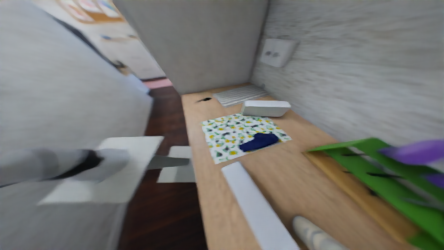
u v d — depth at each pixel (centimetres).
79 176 27.9
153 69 254.6
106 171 32.7
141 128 130.6
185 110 41.1
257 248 15.0
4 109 47.5
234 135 30.3
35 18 73.9
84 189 32.2
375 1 15.6
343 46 20.5
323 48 23.4
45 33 75.8
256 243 15.4
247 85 53.9
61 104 67.3
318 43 23.9
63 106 67.8
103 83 105.5
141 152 40.9
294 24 26.8
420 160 10.0
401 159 11.0
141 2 22.9
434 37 13.0
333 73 23.6
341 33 20.0
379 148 14.5
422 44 13.8
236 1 27.2
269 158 24.9
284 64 33.4
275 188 20.4
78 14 160.9
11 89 51.6
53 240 45.3
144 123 139.9
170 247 61.5
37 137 52.8
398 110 17.7
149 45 30.4
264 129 31.4
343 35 19.9
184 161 89.5
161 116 154.7
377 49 17.1
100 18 170.6
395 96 17.4
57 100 66.3
